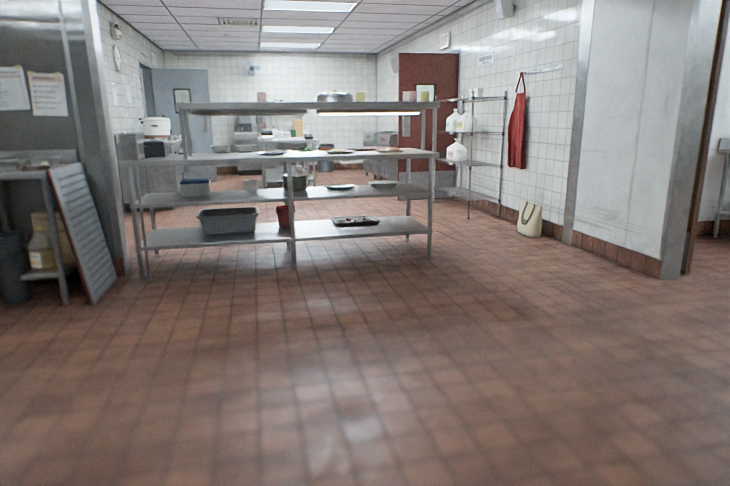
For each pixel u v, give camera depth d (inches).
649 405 83.12
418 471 68.24
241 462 70.44
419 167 286.82
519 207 222.19
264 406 84.11
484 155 252.81
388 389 88.94
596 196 171.18
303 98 447.61
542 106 199.53
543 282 145.21
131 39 306.22
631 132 153.42
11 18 133.23
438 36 303.35
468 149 271.28
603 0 161.70
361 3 254.76
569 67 181.10
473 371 94.89
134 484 66.41
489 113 244.54
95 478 67.61
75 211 131.20
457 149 259.98
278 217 174.27
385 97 432.35
